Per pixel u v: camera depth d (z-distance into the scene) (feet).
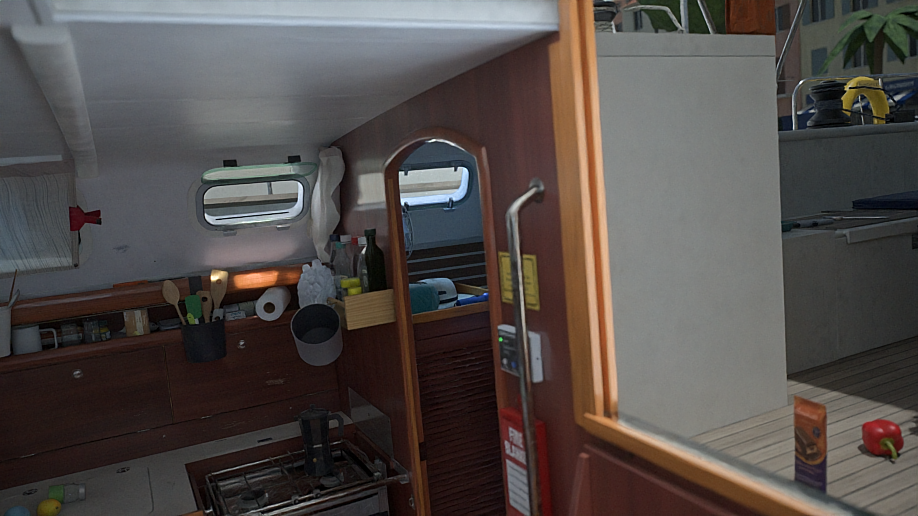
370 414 7.960
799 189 9.318
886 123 10.560
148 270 8.159
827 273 7.169
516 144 4.447
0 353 7.174
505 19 3.721
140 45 3.346
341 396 9.078
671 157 5.376
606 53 5.039
